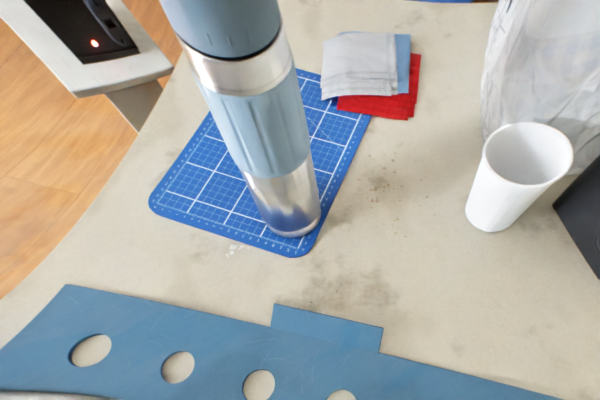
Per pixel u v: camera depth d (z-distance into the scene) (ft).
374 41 1.707
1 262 4.162
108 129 4.959
